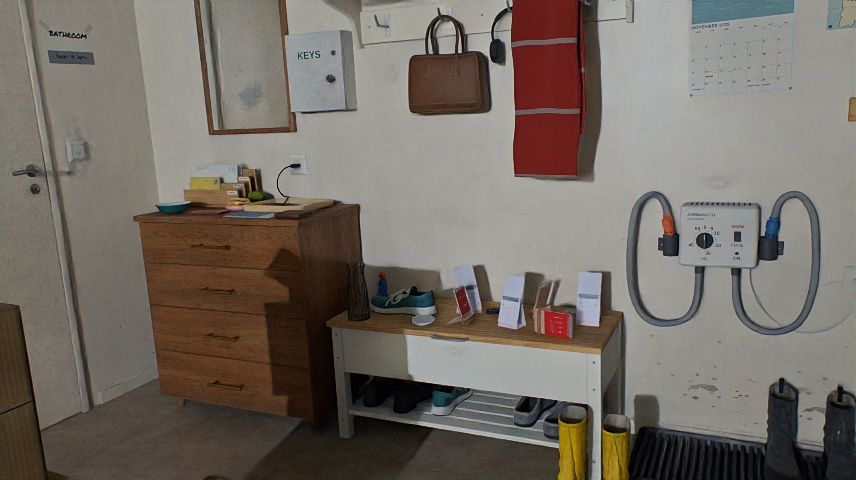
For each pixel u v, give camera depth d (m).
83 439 2.679
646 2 2.216
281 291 2.517
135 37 3.115
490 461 2.354
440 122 2.594
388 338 2.414
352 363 2.500
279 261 2.493
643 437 2.399
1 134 2.567
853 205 2.088
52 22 2.748
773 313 2.239
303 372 2.548
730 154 2.200
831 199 2.109
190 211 2.801
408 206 2.721
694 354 2.369
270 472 2.354
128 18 3.077
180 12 3.002
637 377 2.469
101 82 2.960
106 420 2.840
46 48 2.728
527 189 2.502
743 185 2.202
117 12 3.023
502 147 2.511
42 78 2.717
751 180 2.190
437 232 2.689
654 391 2.453
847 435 2.037
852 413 2.038
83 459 2.518
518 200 2.525
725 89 2.168
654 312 2.398
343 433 2.573
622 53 2.276
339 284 2.696
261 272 2.538
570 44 2.073
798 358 2.235
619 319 2.362
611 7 2.244
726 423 2.370
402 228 2.751
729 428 2.369
